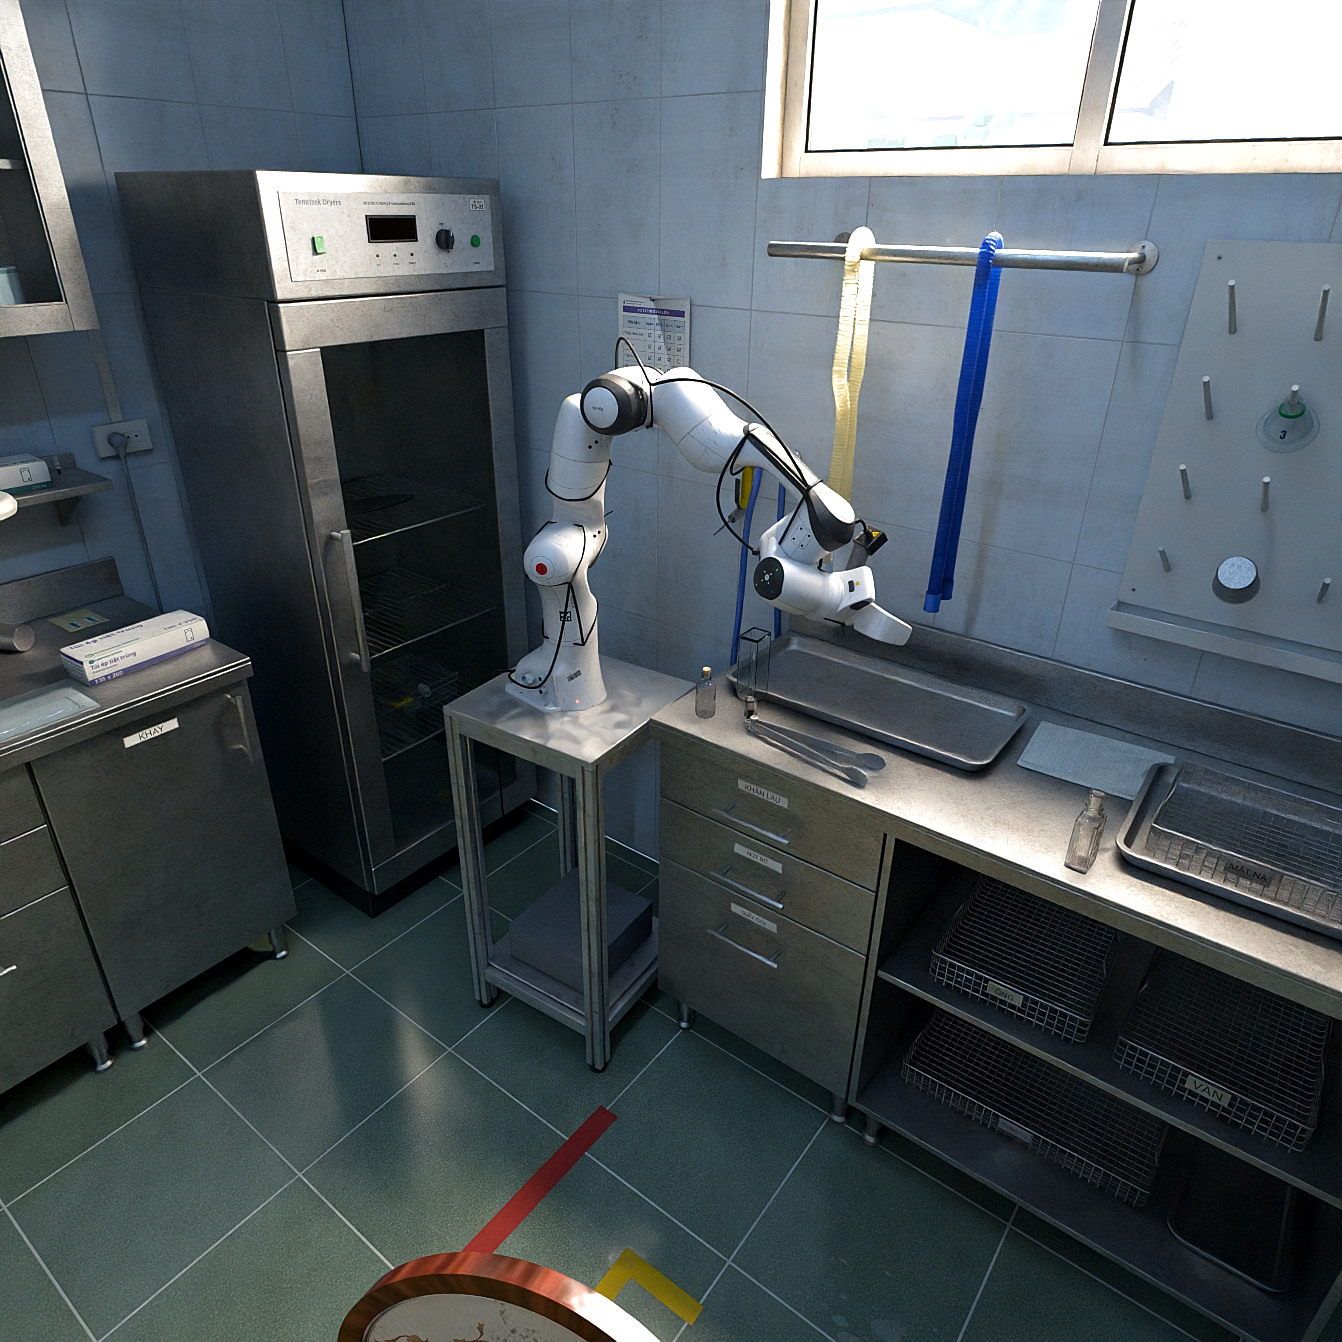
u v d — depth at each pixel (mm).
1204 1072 1526
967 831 1482
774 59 1773
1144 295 1518
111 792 1888
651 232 2048
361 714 2260
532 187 2204
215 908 2165
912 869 1721
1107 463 1643
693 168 1931
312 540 2037
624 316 2162
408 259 2005
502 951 2265
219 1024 2240
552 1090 2084
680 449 1594
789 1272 1734
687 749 1768
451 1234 1790
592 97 2018
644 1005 2309
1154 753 1693
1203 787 1587
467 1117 2020
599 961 1969
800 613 1562
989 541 1825
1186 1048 1570
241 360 1950
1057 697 1834
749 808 1765
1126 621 1646
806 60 1783
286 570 2148
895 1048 1996
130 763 1902
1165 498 1595
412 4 2230
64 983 1923
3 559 2114
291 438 1945
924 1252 1770
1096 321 1575
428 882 2713
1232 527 1548
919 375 1794
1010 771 1642
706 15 1800
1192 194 1432
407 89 2335
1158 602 1661
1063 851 1439
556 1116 2025
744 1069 2141
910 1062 1964
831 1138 1984
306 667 2257
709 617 2341
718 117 1858
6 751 1680
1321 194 1340
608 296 2181
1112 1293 1707
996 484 1777
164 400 2295
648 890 2697
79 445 2172
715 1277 1724
